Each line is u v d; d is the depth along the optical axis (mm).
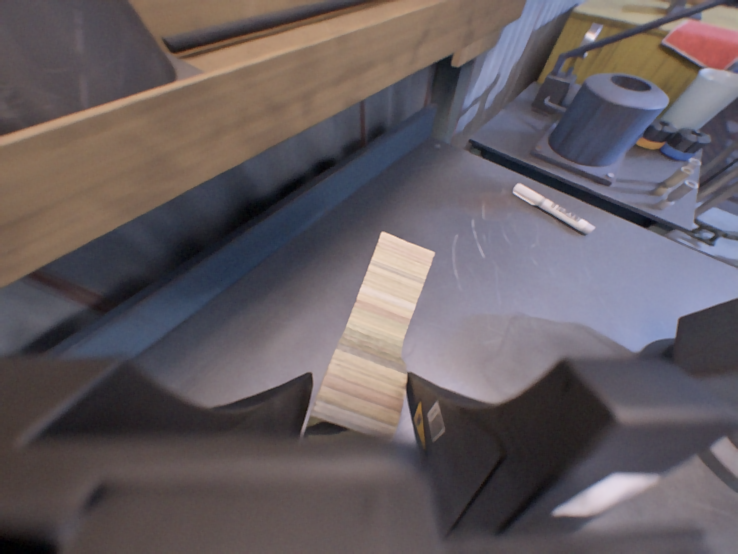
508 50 769
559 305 314
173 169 100
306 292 310
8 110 76
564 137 625
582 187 613
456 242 363
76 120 74
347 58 135
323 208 368
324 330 285
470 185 434
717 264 360
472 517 65
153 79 96
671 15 565
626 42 779
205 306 295
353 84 147
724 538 204
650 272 348
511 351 280
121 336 235
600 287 331
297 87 122
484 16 219
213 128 103
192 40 144
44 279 218
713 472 227
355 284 319
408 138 449
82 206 85
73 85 79
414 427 121
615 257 360
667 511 212
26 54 71
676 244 378
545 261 351
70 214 84
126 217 97
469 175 449
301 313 295
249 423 65
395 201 405
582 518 50
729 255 1361
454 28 195
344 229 369
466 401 79
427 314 301
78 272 240
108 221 93
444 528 83
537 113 798
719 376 200
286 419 95
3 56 69
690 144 649
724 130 2460
